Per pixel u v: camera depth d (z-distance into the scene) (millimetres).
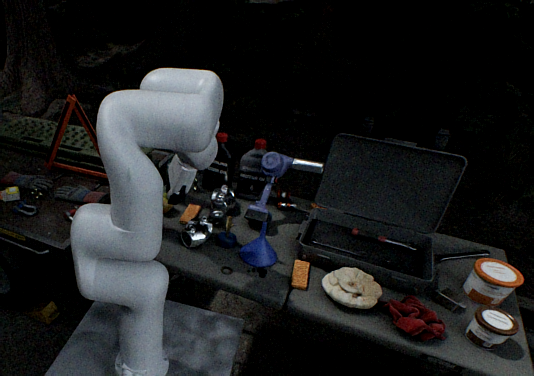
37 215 1654
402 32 2819
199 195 1502
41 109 4307
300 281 1102
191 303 2073
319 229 1268
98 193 1721
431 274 1039
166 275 716
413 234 1189
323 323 1034
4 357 1846
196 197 1491
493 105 2660
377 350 1832
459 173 1085
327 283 1060
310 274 1145
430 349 925
